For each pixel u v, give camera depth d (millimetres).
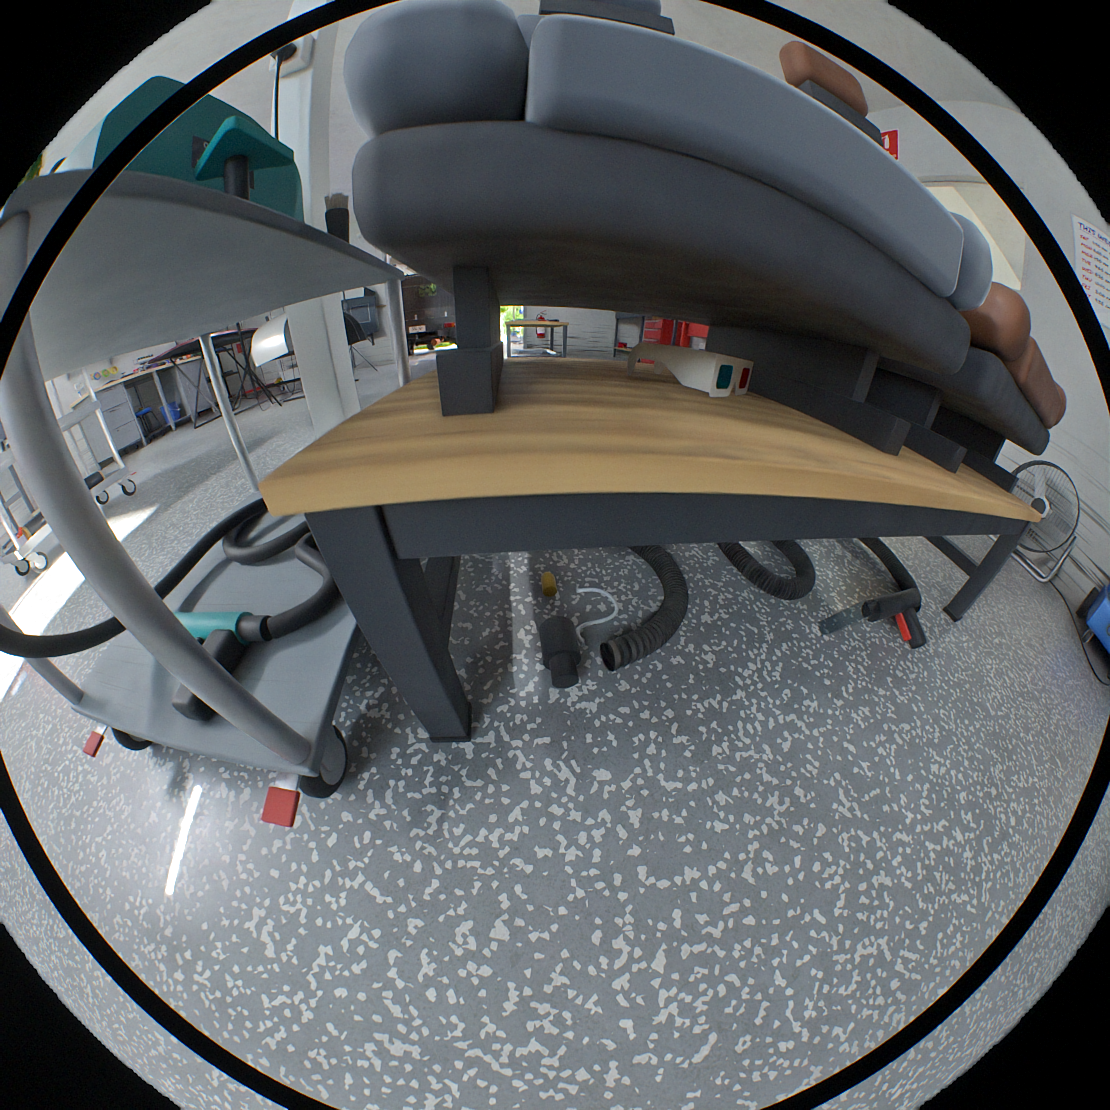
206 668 110
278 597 300
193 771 218
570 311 4881
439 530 150
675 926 170
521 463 119
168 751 224
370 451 124
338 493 115
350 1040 75
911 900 121
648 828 240
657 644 381
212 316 246
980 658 331
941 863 133
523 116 87
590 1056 88
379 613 174
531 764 292
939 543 452
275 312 3906
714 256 112
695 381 278
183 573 286
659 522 162
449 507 143
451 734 294
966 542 705
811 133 51
